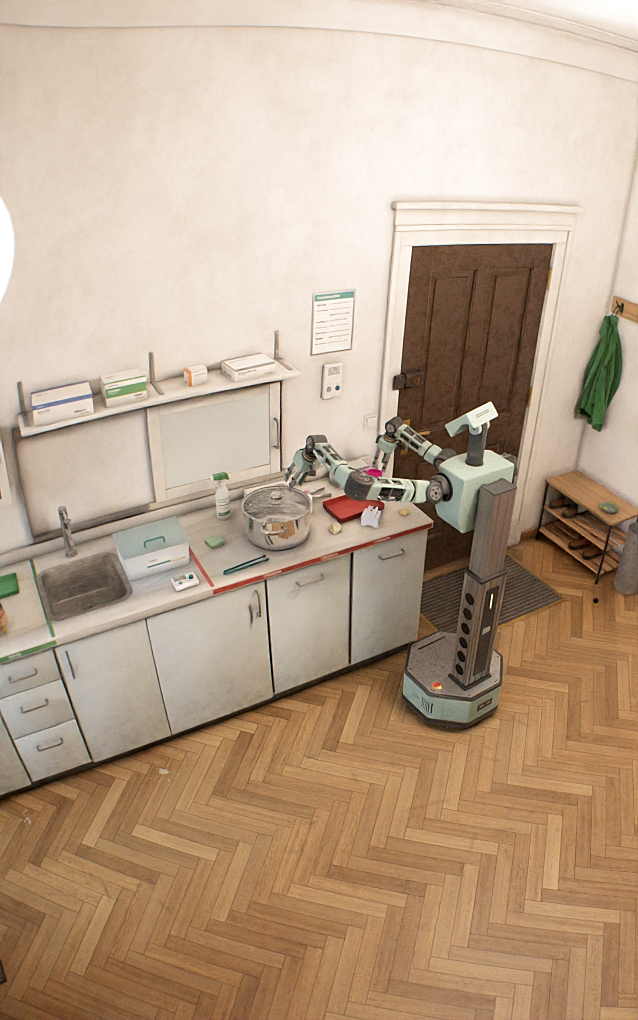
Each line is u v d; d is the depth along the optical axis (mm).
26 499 2787
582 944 2704
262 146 2672
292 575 3216
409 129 3045
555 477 5012
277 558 3174
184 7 2060
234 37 2289
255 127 2601
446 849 3050
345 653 3706
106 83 2083
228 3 2147
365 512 3480
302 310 3243
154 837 2827
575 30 2925
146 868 2684
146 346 2839
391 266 3402
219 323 3010
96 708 2844
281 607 3269
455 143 3235
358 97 2798
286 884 2774
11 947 2160
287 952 2502
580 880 2981
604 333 4445
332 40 2551
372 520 3456
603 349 4496
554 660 4195
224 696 3311
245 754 3324
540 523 5167
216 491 3292
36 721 2652
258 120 2589
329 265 3203
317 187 2944
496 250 3758
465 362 4047
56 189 2205
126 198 2427
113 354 2754
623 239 4273
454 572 4784
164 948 2384
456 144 3242
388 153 3056
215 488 3423
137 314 2735
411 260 3468
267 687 3468
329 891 2782
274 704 3626
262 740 3415
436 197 3350
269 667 3409
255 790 3159
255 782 3197
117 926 2407
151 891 2595
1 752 2584
